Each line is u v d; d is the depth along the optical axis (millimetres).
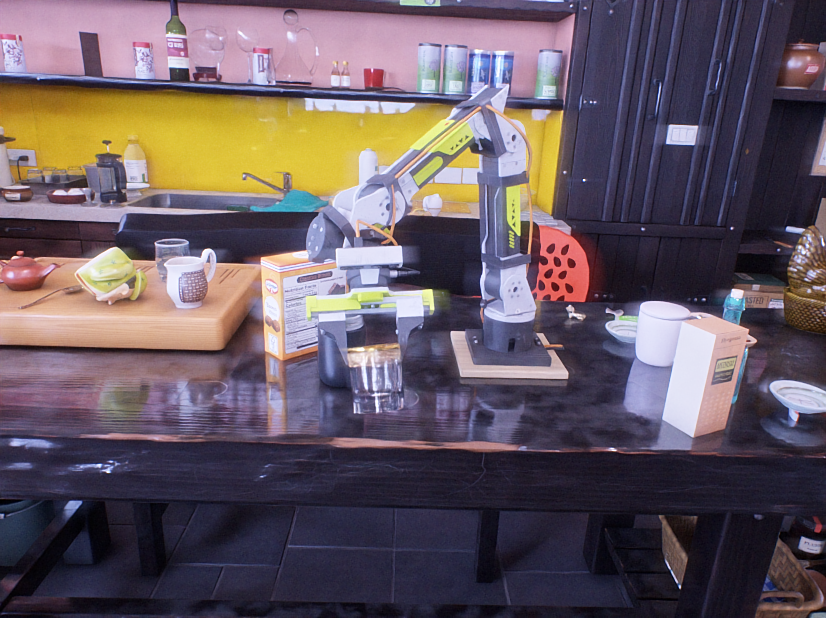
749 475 884
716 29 2244
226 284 1303
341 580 1584
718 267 2559
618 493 890
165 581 1553
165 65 2577
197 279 1127
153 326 1092
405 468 863
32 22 2511
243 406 930
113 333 1093
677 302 2608
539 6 2244
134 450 849
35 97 2603
